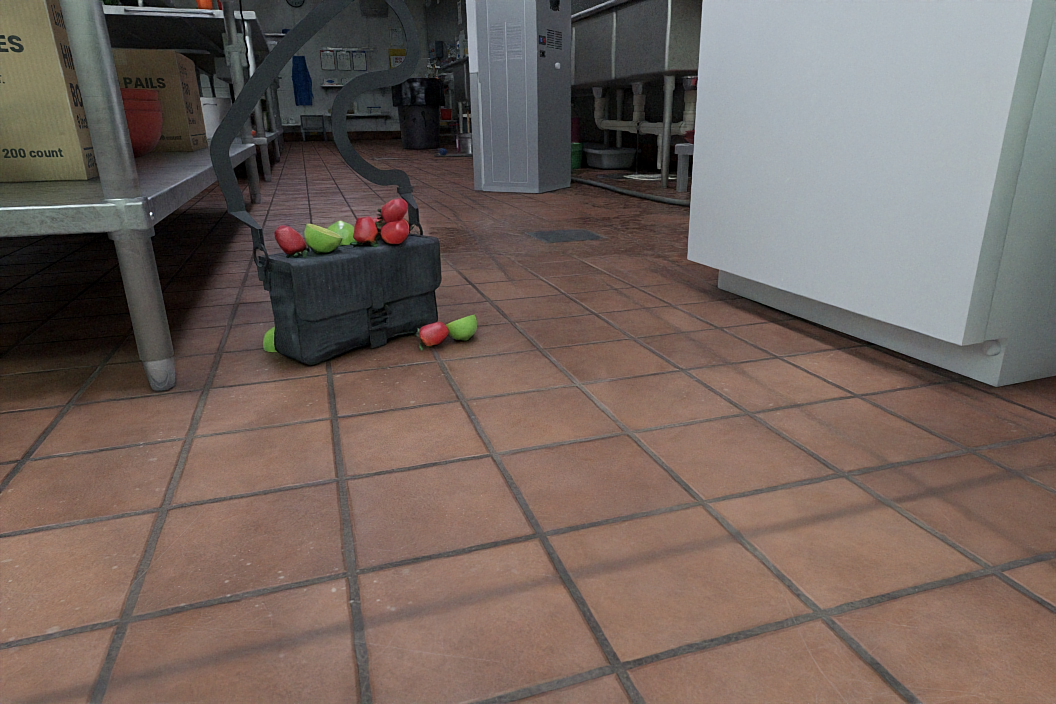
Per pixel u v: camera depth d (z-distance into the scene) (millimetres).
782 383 917
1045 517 610
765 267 1162
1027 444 742
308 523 616
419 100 8040
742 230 1207
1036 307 872
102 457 745
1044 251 846
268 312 1300
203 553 576
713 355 1028
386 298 1073
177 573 552
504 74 3166
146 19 4003
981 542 575
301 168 5251
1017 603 505
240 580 541
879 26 896
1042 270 855
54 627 496
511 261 1730
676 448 743
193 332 1183
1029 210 815
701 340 1098
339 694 433
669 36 3171
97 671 456
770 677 440
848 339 1091
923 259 878
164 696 435
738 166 1195
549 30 3370
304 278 959
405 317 1114
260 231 963
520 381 939
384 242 1097
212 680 446
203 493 669
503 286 1473
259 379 962
